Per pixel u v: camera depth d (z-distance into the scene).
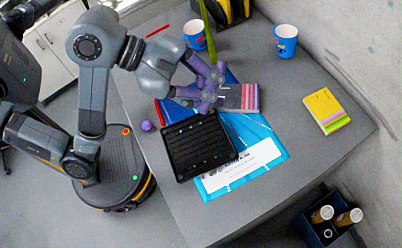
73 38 0.329
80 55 0.348
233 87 0.850
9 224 1.686
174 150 0.733
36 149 0.598
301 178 0.680
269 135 0.765
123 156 1.512
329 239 1.091
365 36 0.590
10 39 0.679
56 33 1.780
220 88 0.858
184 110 0.872
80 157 0.620
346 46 0.694
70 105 2.190
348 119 0.713
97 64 0.367
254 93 0.822
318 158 0.697
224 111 0.829
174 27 1.108
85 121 0.549
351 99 0.765
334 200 1.156
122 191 1.398
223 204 0.691
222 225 0.661
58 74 2.090
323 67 0.876
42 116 1.079
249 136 0.778
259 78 0.879
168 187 0.747
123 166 1.476
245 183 0.708
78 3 1.692
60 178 1.822
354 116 0.733
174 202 0.720
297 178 0.683
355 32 0.622
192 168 0.695
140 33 1.137
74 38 0.329
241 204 0.681
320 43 0.817
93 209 1.645
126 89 0.975
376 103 0.678
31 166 1.941
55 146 0.610
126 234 1.518
